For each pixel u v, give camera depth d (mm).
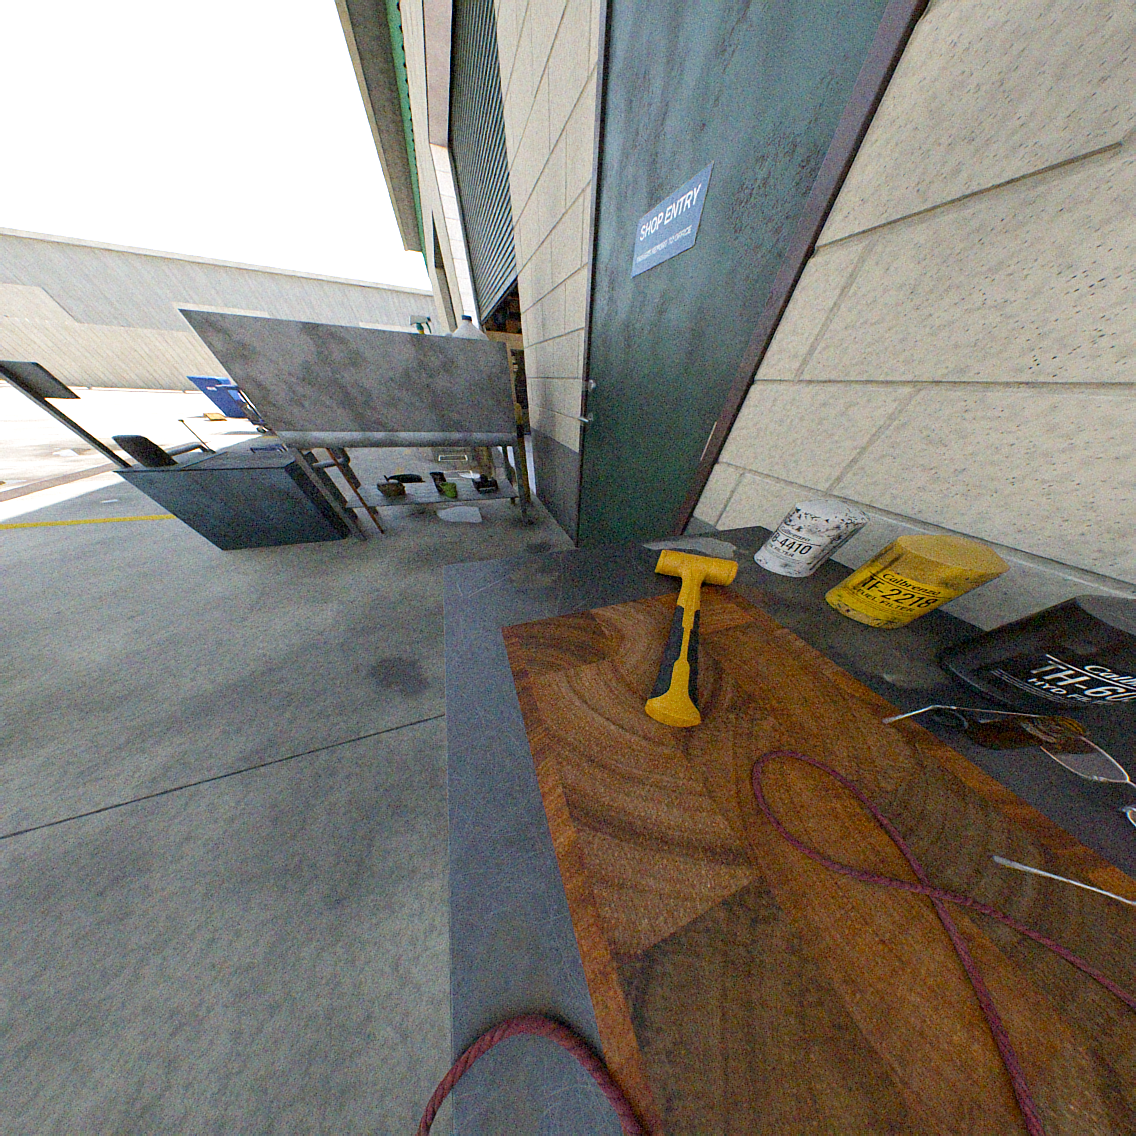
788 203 449
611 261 874
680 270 660
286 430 1376
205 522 1611
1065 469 299
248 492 1565
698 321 652
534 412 2126
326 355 1227
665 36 553
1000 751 243
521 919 153
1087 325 271
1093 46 239
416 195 5975
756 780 210
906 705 275
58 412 1192
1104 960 151
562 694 264
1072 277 271
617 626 343
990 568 277
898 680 300
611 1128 111
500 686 270
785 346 506
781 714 259
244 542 1760
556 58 861
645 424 933
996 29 273
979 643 292
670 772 215
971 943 154
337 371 1275
